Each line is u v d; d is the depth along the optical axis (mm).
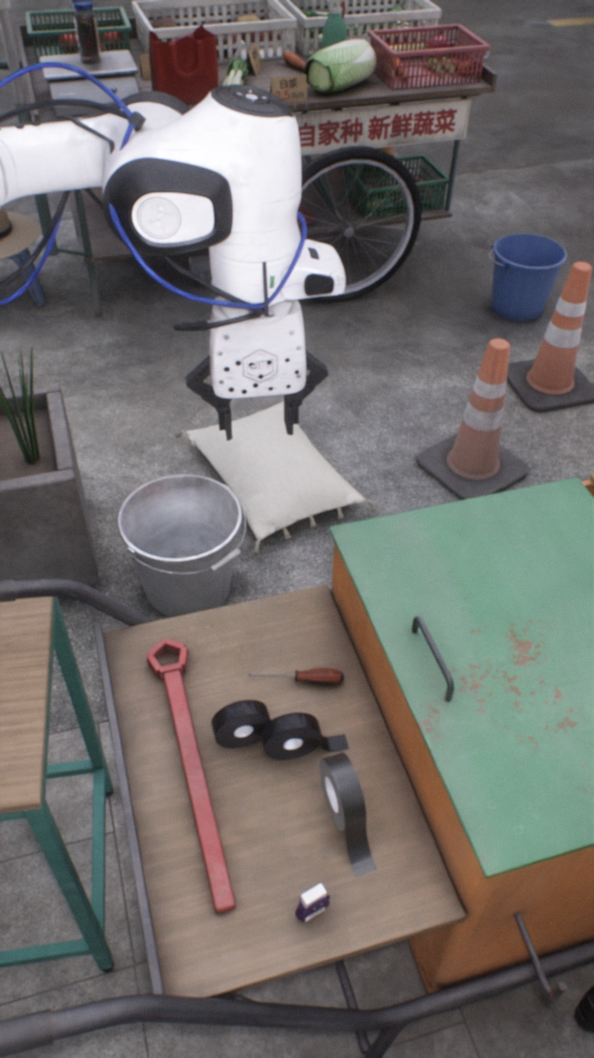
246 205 739
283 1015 1075
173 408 2872
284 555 2410
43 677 1267
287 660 1343
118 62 2775
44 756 1191
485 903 1057
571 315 2741
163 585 2119
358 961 1663
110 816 1863
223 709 1190
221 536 2301
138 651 1351
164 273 3497
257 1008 1042
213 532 2317
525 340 3191
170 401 2899
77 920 1434
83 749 1975
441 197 3386
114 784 1915
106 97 2705
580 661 1182
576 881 1103
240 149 708
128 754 1224
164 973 1021
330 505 2467
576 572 1297
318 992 1623
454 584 1277
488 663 1177
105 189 723
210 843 1117
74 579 2246
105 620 2239
